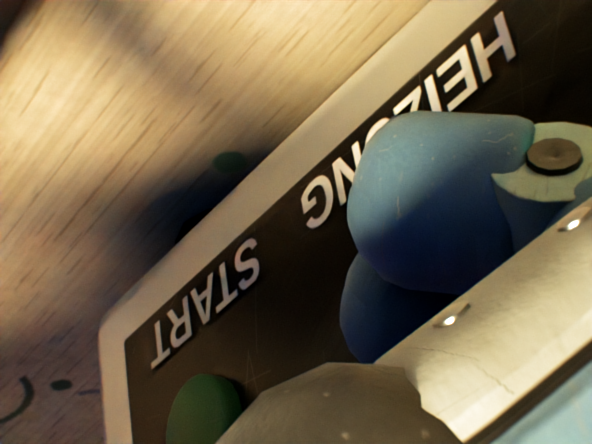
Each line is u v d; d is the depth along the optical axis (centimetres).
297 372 18.0
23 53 19.2
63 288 25.6
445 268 9.6
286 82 21.2
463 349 5.1
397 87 17.8
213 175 23.1
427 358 5.2
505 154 9.2
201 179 23.2
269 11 19.5
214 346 19.9
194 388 19.4
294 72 21.0
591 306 5.1
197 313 20.6
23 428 31.3
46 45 19.2
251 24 19.7
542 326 5.0
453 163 9.4
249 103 21.5
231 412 18.7
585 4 14.9
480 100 16.0
